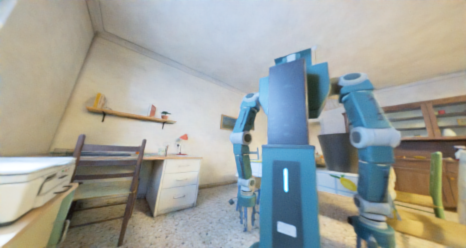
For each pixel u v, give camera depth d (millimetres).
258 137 3315
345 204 1788
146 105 1846
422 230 606
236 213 1393
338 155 755
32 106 923
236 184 2566
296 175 384
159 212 1298
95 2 1275
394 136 385
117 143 1601
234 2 1227
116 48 1711
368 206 431
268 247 380
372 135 402
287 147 415
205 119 2415
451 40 1515
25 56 769
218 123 2589
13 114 792
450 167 1736
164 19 1421
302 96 445
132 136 1702
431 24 1345
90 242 891
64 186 515
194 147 2215
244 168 654
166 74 2073
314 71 544
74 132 1394
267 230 391
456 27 1364
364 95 478
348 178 642
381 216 431
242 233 1063
